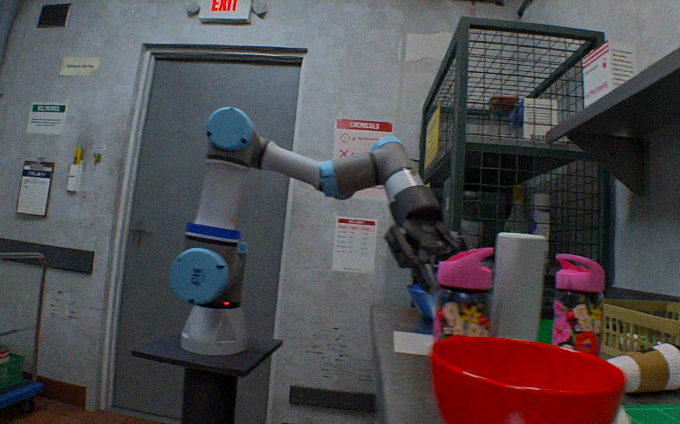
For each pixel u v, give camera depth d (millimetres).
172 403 2033
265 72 2241
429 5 2128
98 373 1979
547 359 342
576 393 221
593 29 1273
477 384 245
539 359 346
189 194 2173
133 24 2212
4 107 2198
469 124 2033
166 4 2216
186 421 692
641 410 390
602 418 224
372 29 2127
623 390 236
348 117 2070
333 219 2007
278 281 2088
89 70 2187
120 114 2142
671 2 874
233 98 2231
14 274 2059
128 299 2117
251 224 2134
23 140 2160
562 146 1162
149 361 2068
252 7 2153
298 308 1959
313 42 2134
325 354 1925
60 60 2212
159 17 2207
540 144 1167
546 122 1228
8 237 2089
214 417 692
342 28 2136
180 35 2184
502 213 1930
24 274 2056
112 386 2043
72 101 2171
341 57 2115
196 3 2155
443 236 563
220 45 2173
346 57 2114
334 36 2133
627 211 1048
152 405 2036
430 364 296
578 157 1152
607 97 770
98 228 2066
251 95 2228
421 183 618
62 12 2247
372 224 1992
